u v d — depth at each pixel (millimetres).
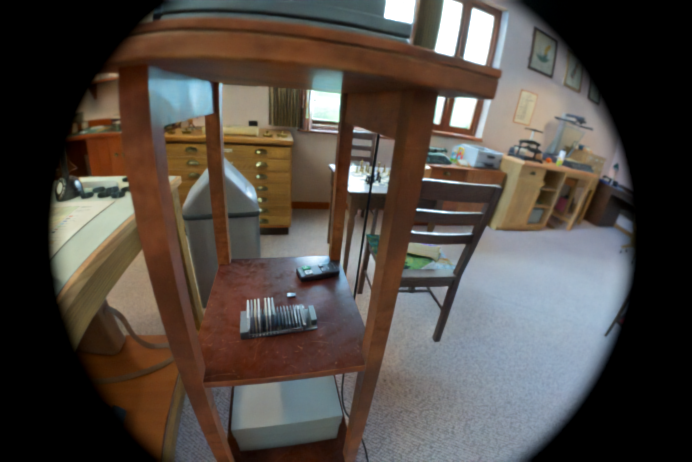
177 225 873
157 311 1414
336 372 463
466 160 2789
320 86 430
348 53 203
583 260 2629
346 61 205
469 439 972
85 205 576
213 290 607
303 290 646
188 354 363
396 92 332
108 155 1807
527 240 2950
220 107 528
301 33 188
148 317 1363
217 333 497
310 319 545
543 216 3267
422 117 286
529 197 2926
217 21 170
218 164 574
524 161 2638
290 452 692
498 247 2685
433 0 2208
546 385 1212
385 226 362
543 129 3298
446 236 1126
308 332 530
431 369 1291
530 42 2668
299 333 525
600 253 2868
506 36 2592
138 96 212
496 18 2586
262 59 191
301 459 678
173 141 1803
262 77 338
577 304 1881
